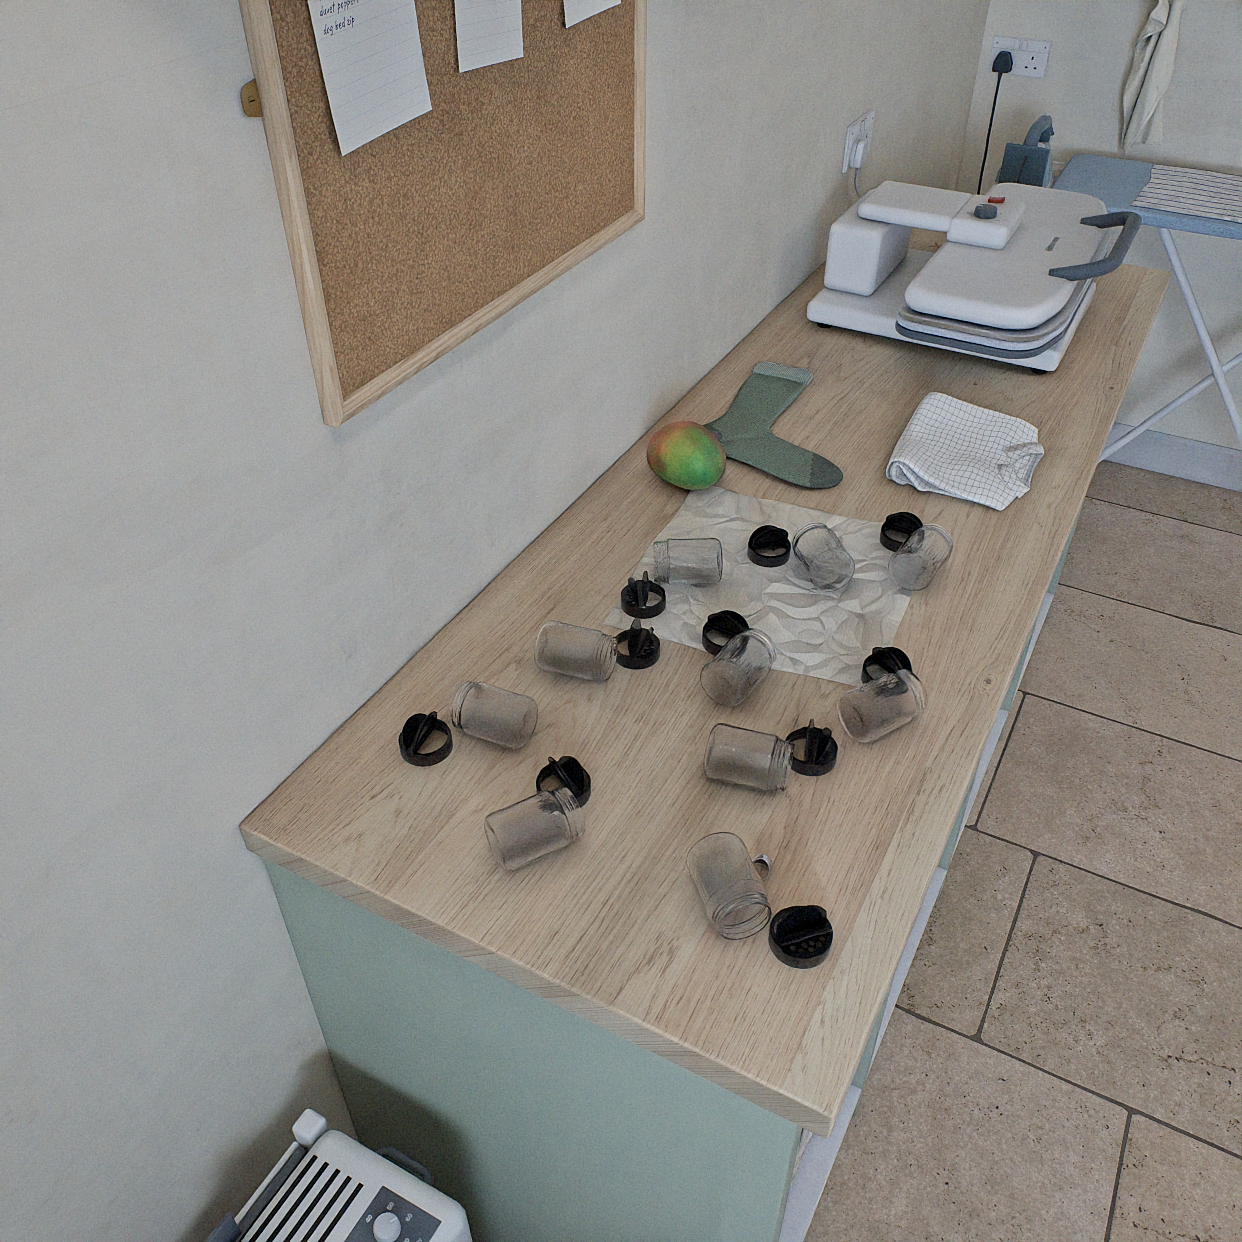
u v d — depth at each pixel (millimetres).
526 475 1407
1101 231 1915
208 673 997
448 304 1129
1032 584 1393
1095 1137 1734
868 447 1654
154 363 840
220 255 865
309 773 1150
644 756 1167
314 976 1272
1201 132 2723
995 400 1766
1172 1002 1914
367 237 991
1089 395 1777
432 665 1279
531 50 1123
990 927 2034
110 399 815
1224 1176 1687
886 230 1904
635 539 1473
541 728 1199
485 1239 1531
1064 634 2678
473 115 1072
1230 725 2436
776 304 2052
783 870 1051
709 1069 917
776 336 1950
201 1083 1181
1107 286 2113
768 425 1691
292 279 941
